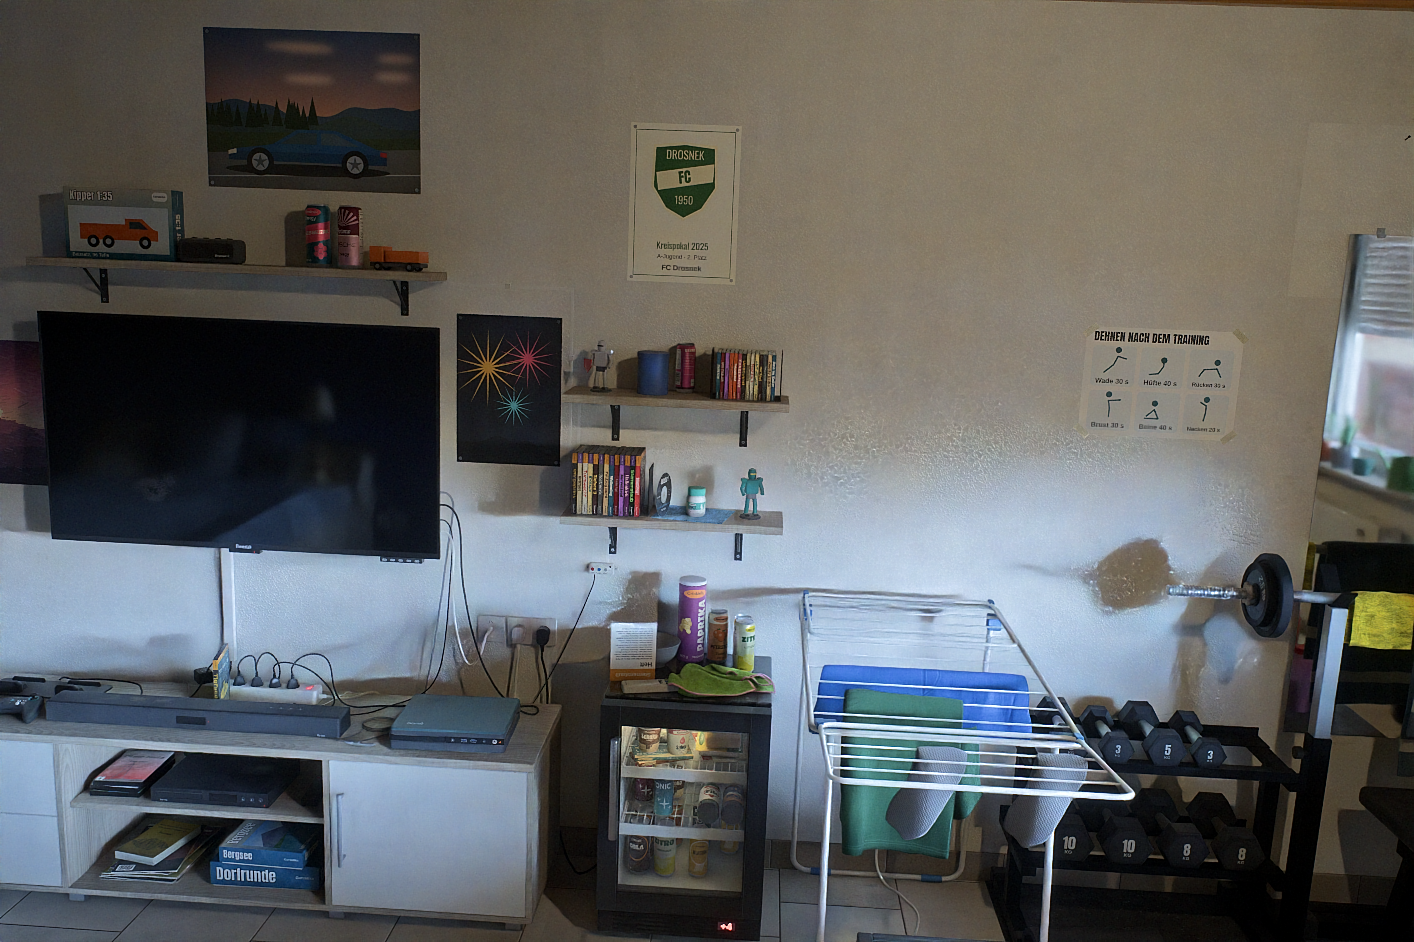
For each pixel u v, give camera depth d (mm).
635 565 3286
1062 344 3115
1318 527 3161
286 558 3337
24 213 3198
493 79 3069
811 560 3257
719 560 3271
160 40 3096
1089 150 3023
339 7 3057
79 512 3226
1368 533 3156
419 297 3182
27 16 3103
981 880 3393
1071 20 2968
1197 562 3201
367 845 2982
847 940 3071
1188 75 2977
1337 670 2928
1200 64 2971
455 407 3232
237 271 3034
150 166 3157
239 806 3039
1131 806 3245
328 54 3078
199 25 3084
